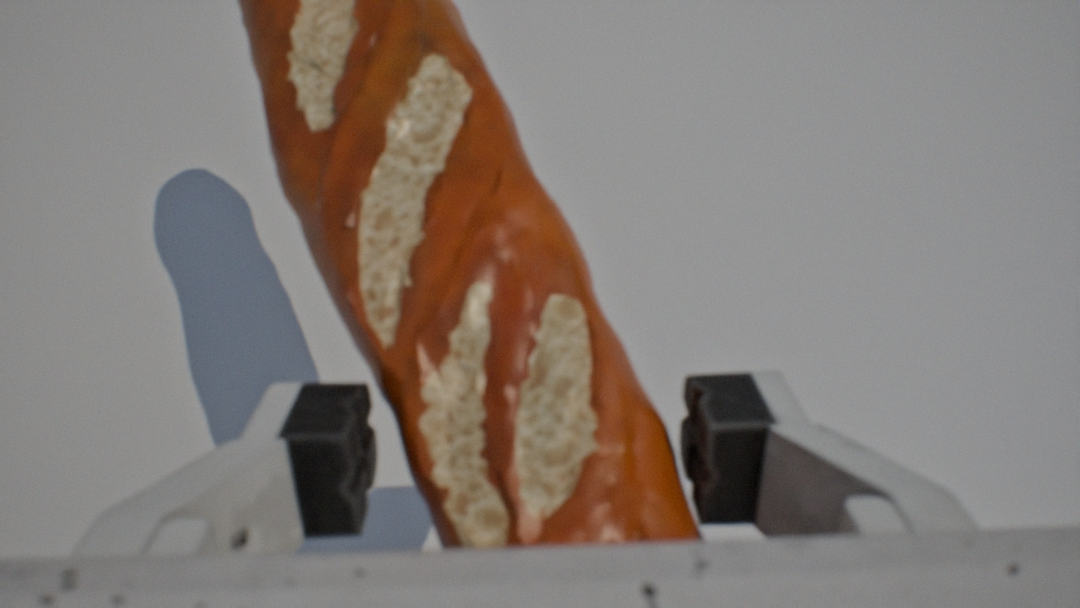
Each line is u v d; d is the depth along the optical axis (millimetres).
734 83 352
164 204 324
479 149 123
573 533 104
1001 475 273
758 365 291
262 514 104
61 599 68
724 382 118
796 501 105
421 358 112
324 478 109
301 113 128
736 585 69
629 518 107
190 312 301
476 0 375
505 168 122
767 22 368
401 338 114
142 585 69
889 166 332
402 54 127
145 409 284
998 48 362
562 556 73
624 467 108
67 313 301
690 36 364
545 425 110
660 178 329
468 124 125
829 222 319
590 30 366
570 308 117
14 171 331
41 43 364
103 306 303
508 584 69
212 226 319
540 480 108
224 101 348
